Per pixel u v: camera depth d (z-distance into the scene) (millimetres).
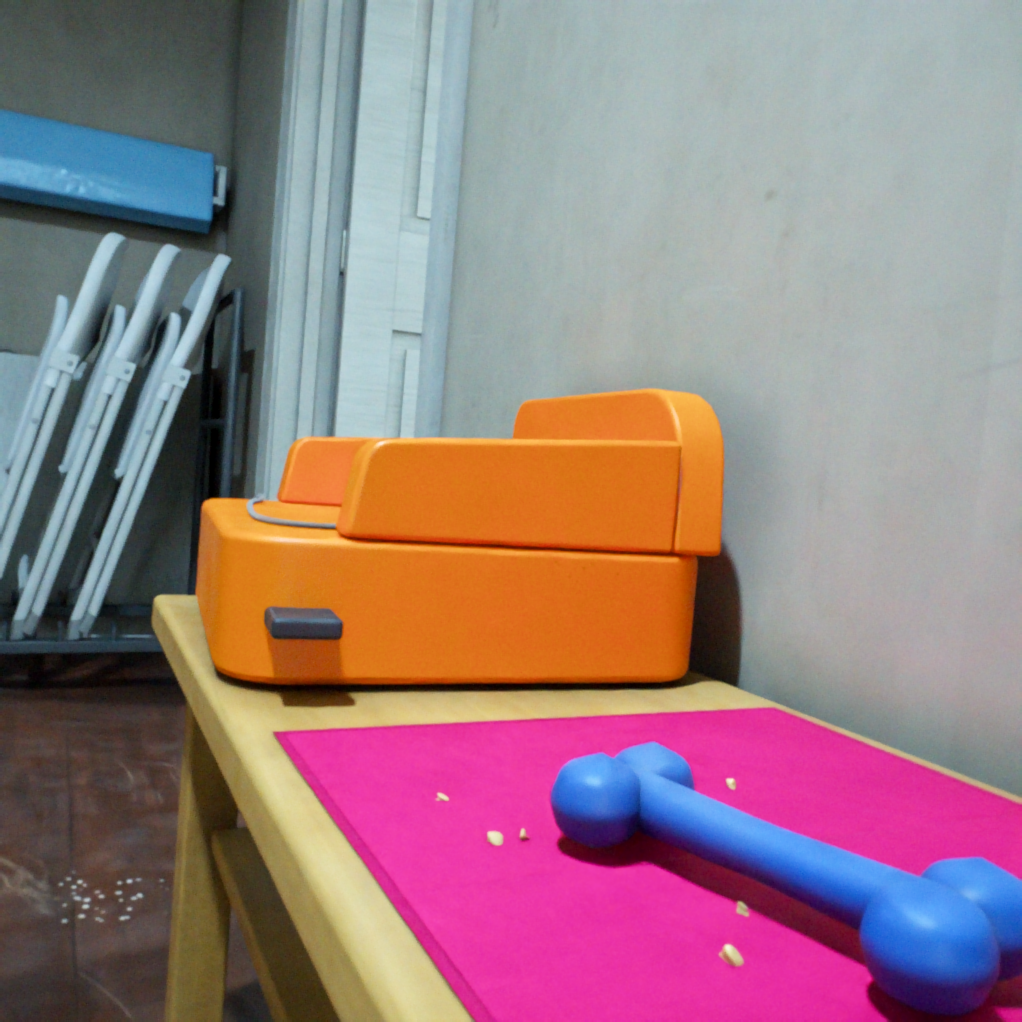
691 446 589
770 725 519
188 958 734
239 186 2668
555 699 542
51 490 2524
